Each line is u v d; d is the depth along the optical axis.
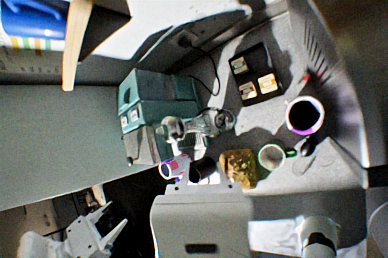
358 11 0.089
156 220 0.072
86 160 0.478
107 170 0.533
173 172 0.596
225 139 0.563
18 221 4.135
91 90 0.552
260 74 0.444
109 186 5.696
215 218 0.068
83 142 0.486
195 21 0.388
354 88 0.110
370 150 0.100
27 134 0.329
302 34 0.245
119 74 0.595
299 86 0.366
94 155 0.508
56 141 0.406
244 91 0.446
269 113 0.440
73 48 0.129
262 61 0.433
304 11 0.162
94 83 0.594
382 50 0.081
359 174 0.119
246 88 0.440
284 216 0.481
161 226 0.071
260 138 0.468
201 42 0.514
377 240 0.402
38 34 0.133
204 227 0.068
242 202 0.074
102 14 0.252
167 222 0.071
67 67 0.156
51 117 0.406
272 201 0.521
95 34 0.236
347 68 0.112
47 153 0.371
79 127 0.486
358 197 0.293
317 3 0.118
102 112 0.575
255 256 1.335
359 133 0.113
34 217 6.157
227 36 0.476
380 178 0.091
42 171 0.343
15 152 0.287
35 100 0.366
